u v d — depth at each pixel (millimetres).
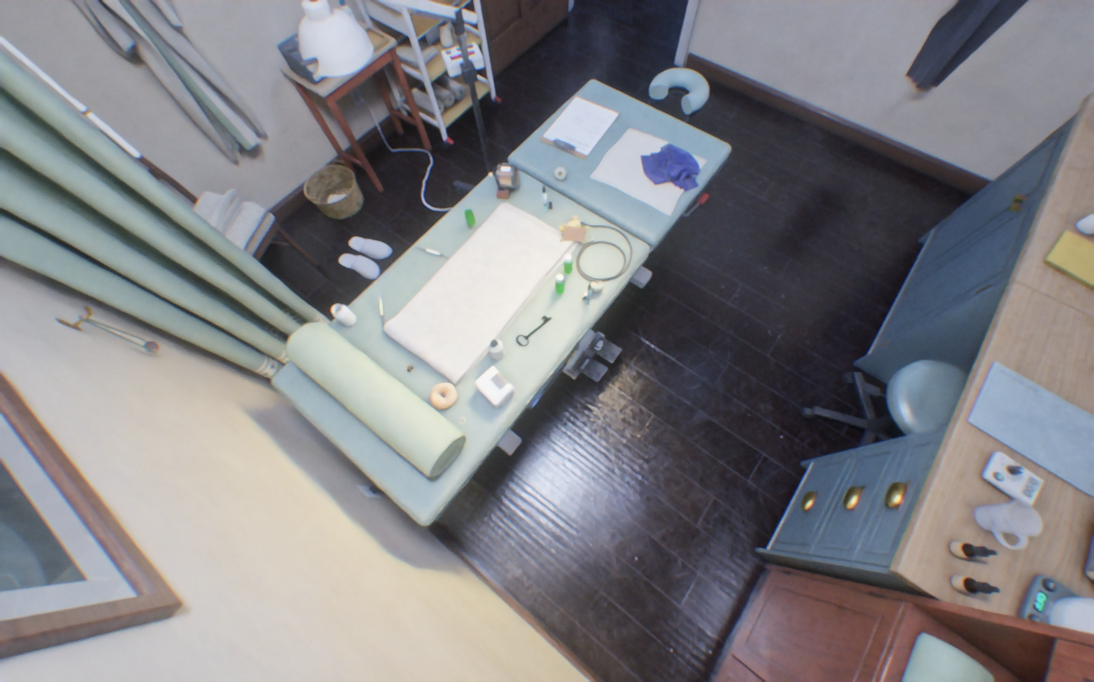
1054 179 1432
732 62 2782
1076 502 1023
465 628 1136
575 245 1547
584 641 1668
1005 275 1384
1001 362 1168
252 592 659
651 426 1999
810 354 2123
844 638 1116
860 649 1047
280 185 2419
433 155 2730
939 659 914
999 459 1042
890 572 1031
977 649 962
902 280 2278
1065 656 677
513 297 1448
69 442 657
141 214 1119
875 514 1217
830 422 1985
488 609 1413
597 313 1456
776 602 1506
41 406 683
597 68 3028
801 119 2769
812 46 2443
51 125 916
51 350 852
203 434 1016
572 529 1830
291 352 1275
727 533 1809
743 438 1966
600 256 1531
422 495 1219
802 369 2092
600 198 1638
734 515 1836
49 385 746
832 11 2270
